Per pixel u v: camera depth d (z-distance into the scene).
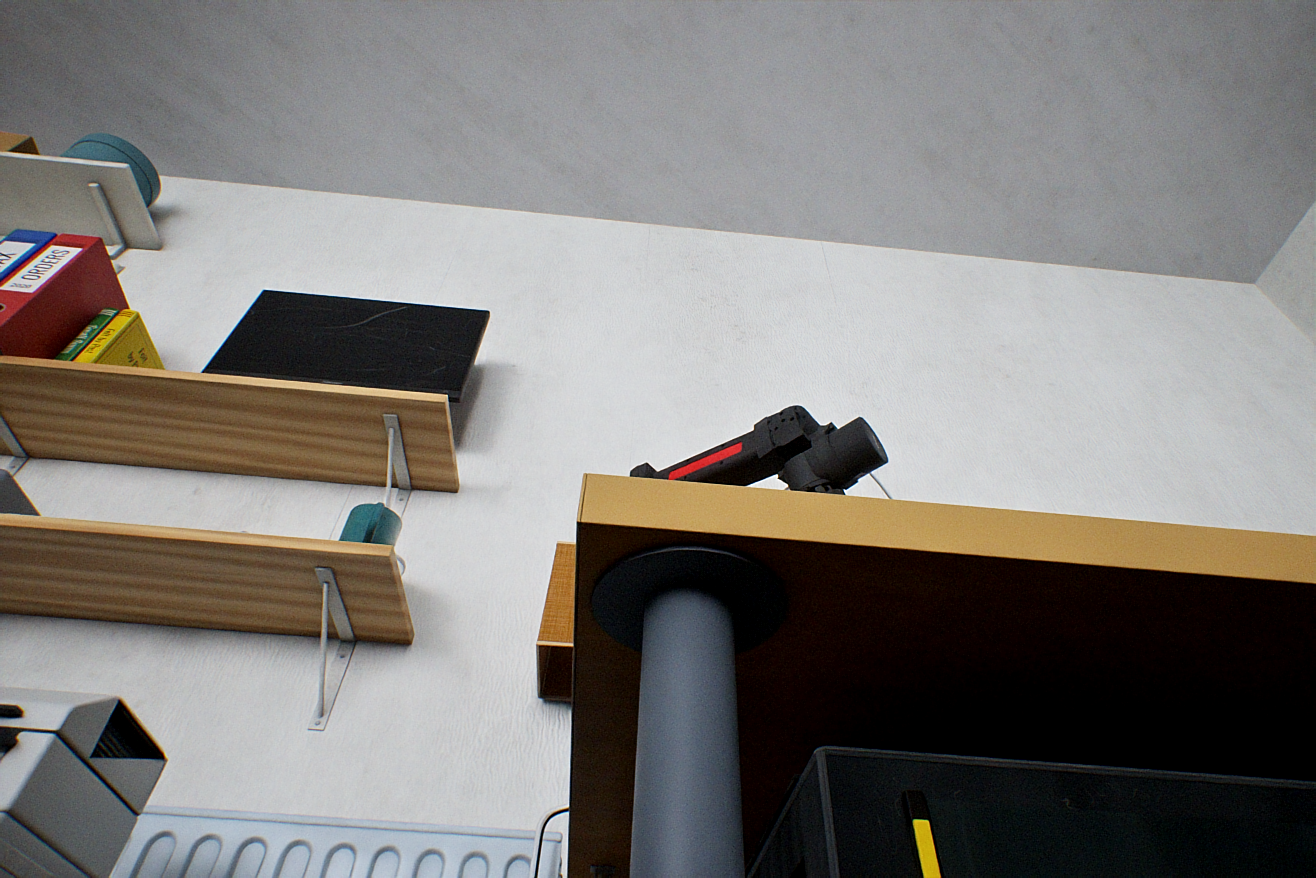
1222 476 1.714
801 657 0.465
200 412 1.350
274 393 1.313
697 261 2.188
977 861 0.357
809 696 0.498
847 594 0.419
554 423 1.644
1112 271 2.369
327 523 1.397
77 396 1.334
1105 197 2.213
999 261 2.350
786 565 0.403
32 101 2.129
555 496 1.494
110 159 1.916
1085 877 0.355
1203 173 2.154
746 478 0.990
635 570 0.404
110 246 1.978
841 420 1.736
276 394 1.314
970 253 2.353
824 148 2.143
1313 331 2.166
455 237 2.164
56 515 1.357
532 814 1.065
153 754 0.723
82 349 1.425
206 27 1.980
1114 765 0.553
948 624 0.436
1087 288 2.278
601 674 0.488
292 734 1.115
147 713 1.119
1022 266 2.340
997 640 0.445
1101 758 0.546
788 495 0.409
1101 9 1.880
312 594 1.145
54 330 1.406
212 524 1.373
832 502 0.408
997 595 0.415
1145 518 1.596
